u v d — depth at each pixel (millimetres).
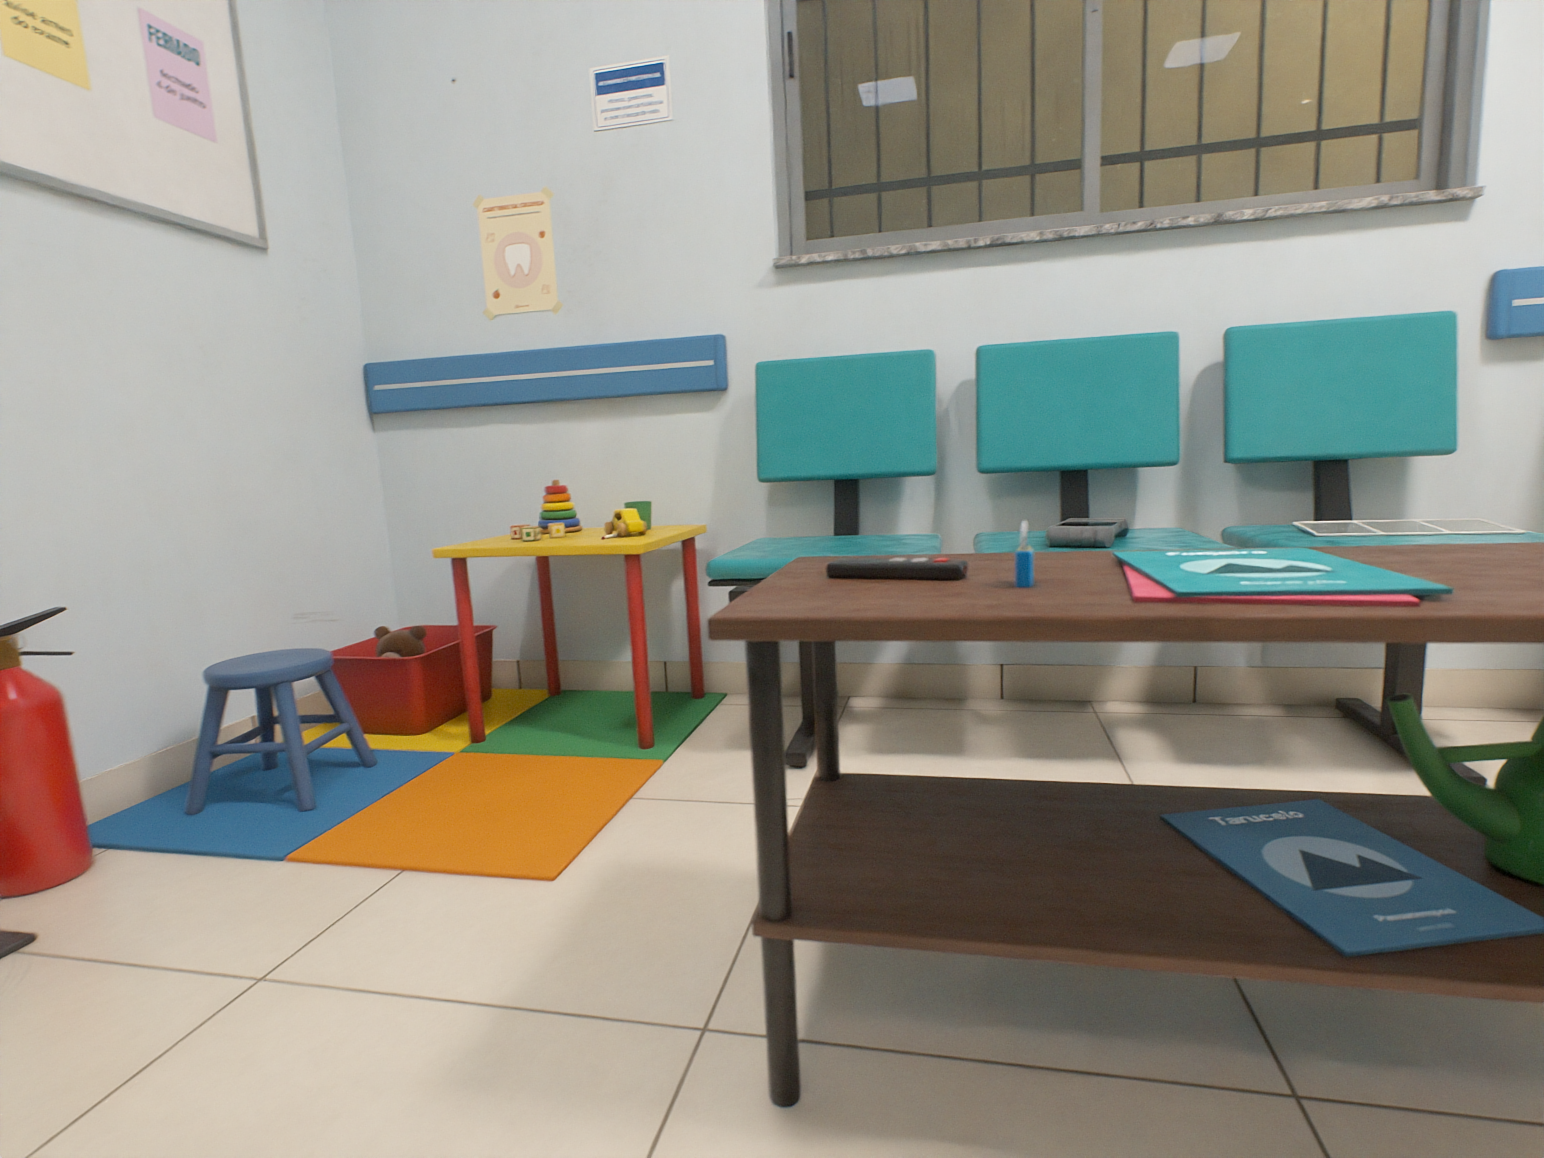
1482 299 1737
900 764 1683
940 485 2040
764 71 1974
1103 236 1873
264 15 1998
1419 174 1793
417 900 1236
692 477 2176
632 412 2183
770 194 2017
